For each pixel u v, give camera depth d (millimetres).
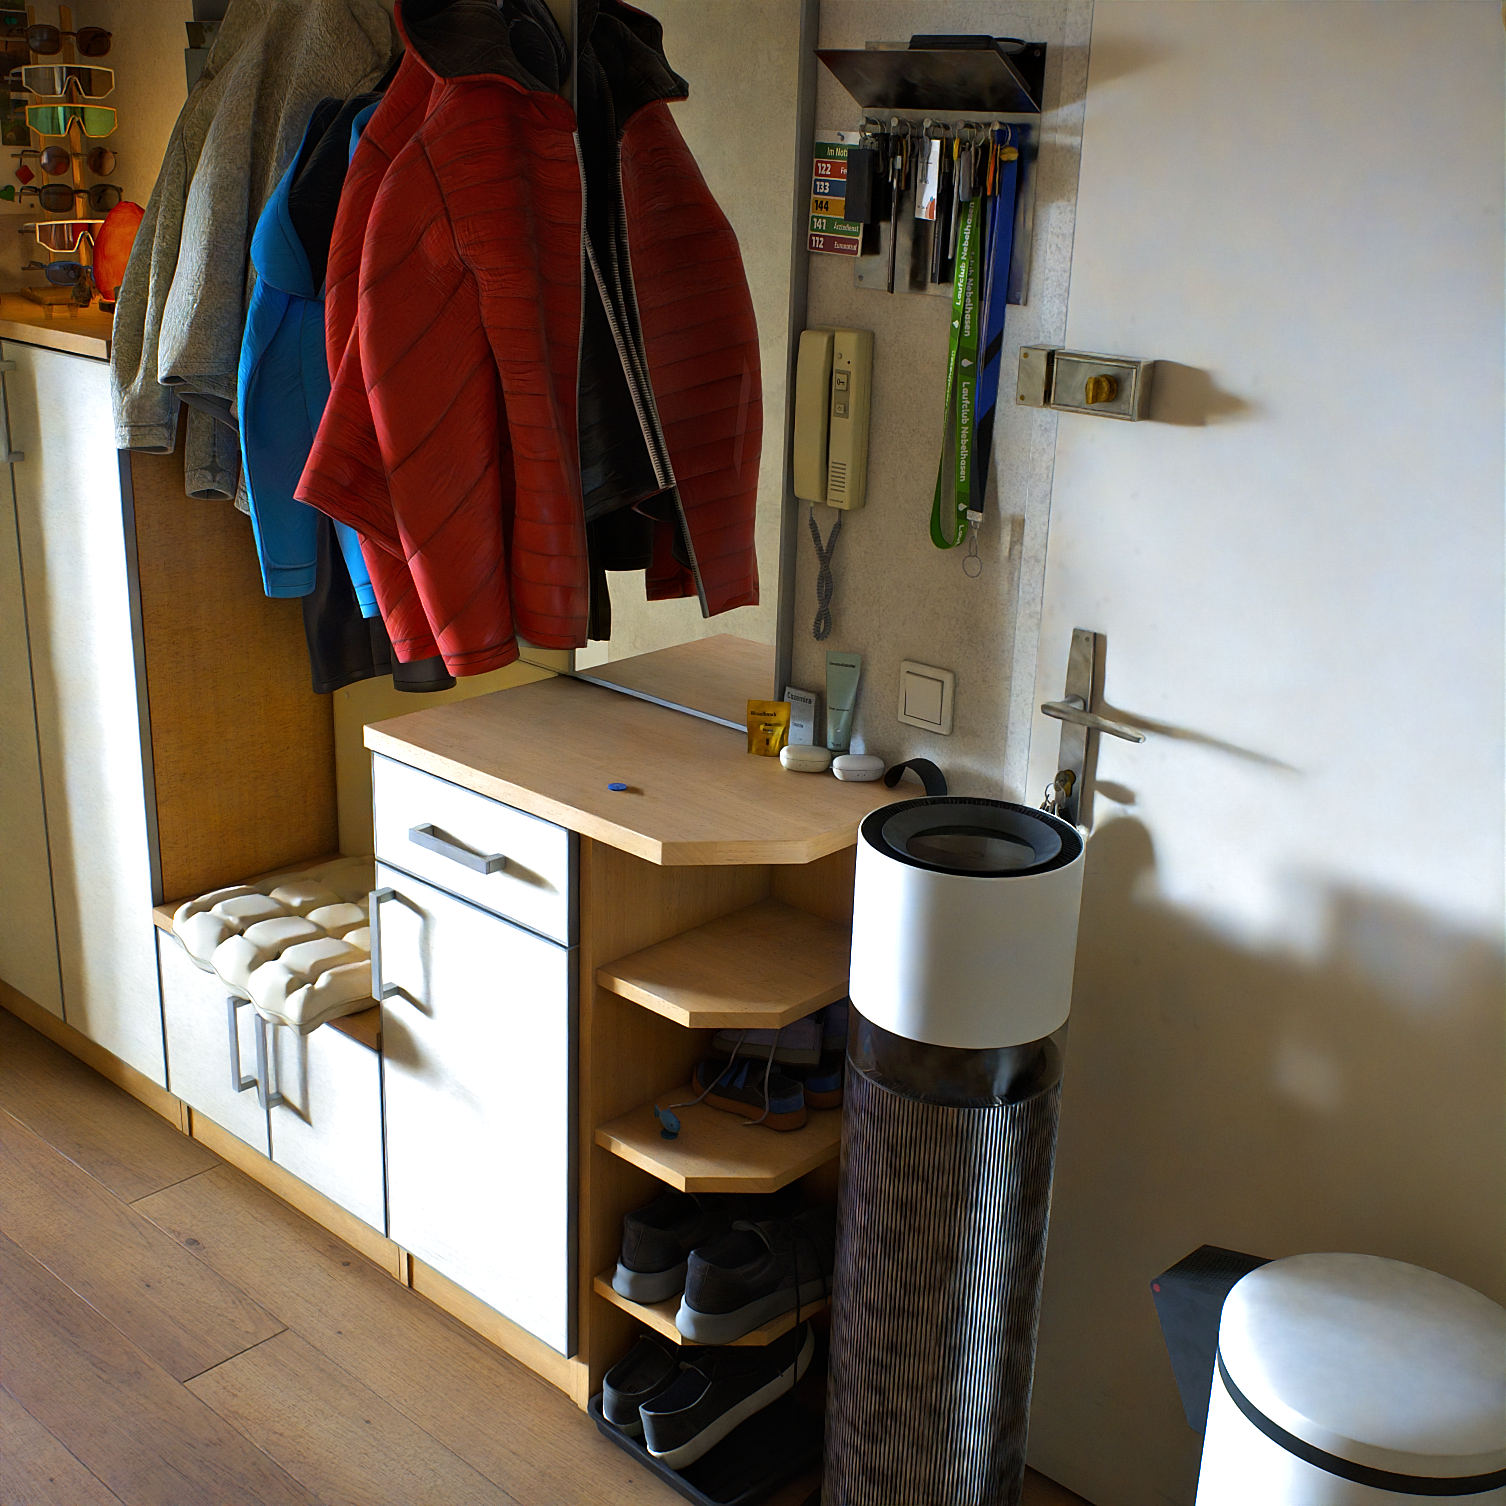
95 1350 2615
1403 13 1715
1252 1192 2111
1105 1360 2313
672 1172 2298
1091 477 2049
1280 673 1946
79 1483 2365
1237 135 1849
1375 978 1948
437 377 2358
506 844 2342
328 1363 2605
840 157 2198
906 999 1925
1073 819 2129
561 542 2393
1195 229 1902
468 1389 2562
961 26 2060
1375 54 1740
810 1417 2526
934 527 2218
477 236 2298
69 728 3083
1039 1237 2055
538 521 2372
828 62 2099
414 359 2357
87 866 3149
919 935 1896
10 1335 2640
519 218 2330
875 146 2137
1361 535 1853
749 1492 2339
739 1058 2526
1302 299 1841
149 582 2869
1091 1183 2267
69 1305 2709
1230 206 1871
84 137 3337
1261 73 1819
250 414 2567
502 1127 2484
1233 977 2066
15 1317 2679
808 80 2198
